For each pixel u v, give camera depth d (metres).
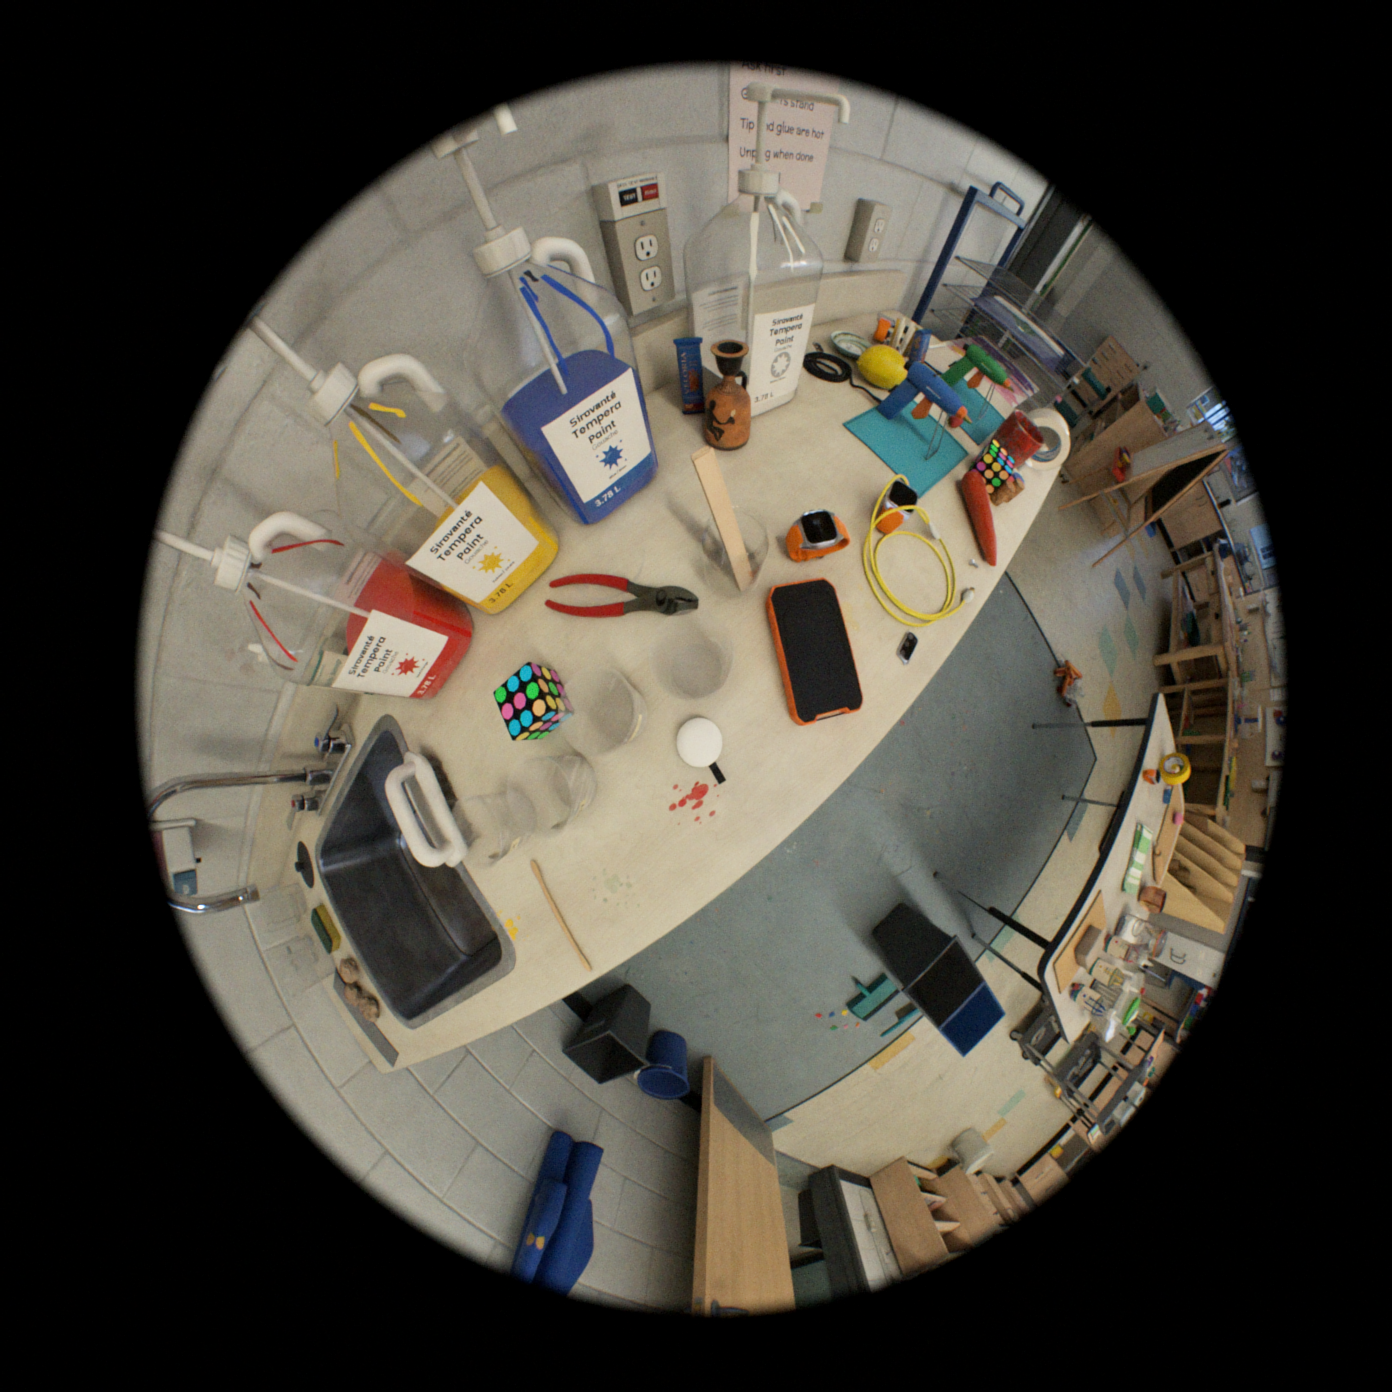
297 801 0.255
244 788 0.179
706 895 0.300
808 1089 0.934
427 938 0.442
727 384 0.276
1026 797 1.092
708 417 0.318
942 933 0.761
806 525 0.290
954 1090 0.845
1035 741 1.123
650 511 0.351
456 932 0.506
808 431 0.365
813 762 0.314
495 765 0.319
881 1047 0.956
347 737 0.314
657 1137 0.622
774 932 1.072
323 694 0.273
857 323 0.411
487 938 0.502
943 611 0.323
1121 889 0.383
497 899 0.300
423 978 0.366
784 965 1.050
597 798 0.314
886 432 0.363
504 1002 0.279
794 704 0.298
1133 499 0.912
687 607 0.323
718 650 0.329
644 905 0.299
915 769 1.134
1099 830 1.027
